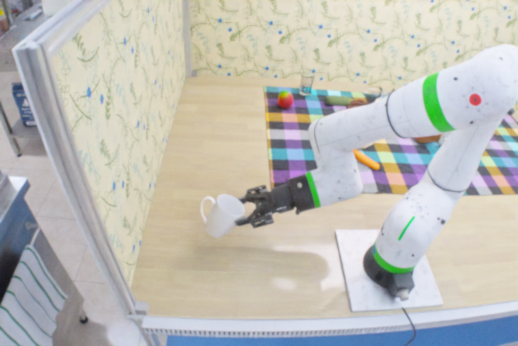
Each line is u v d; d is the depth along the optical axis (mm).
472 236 1114
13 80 3276
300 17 1631
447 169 863
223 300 902
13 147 2343
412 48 1743
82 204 562
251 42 1711
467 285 967
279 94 1578
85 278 1750
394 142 1487
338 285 957
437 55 1768
